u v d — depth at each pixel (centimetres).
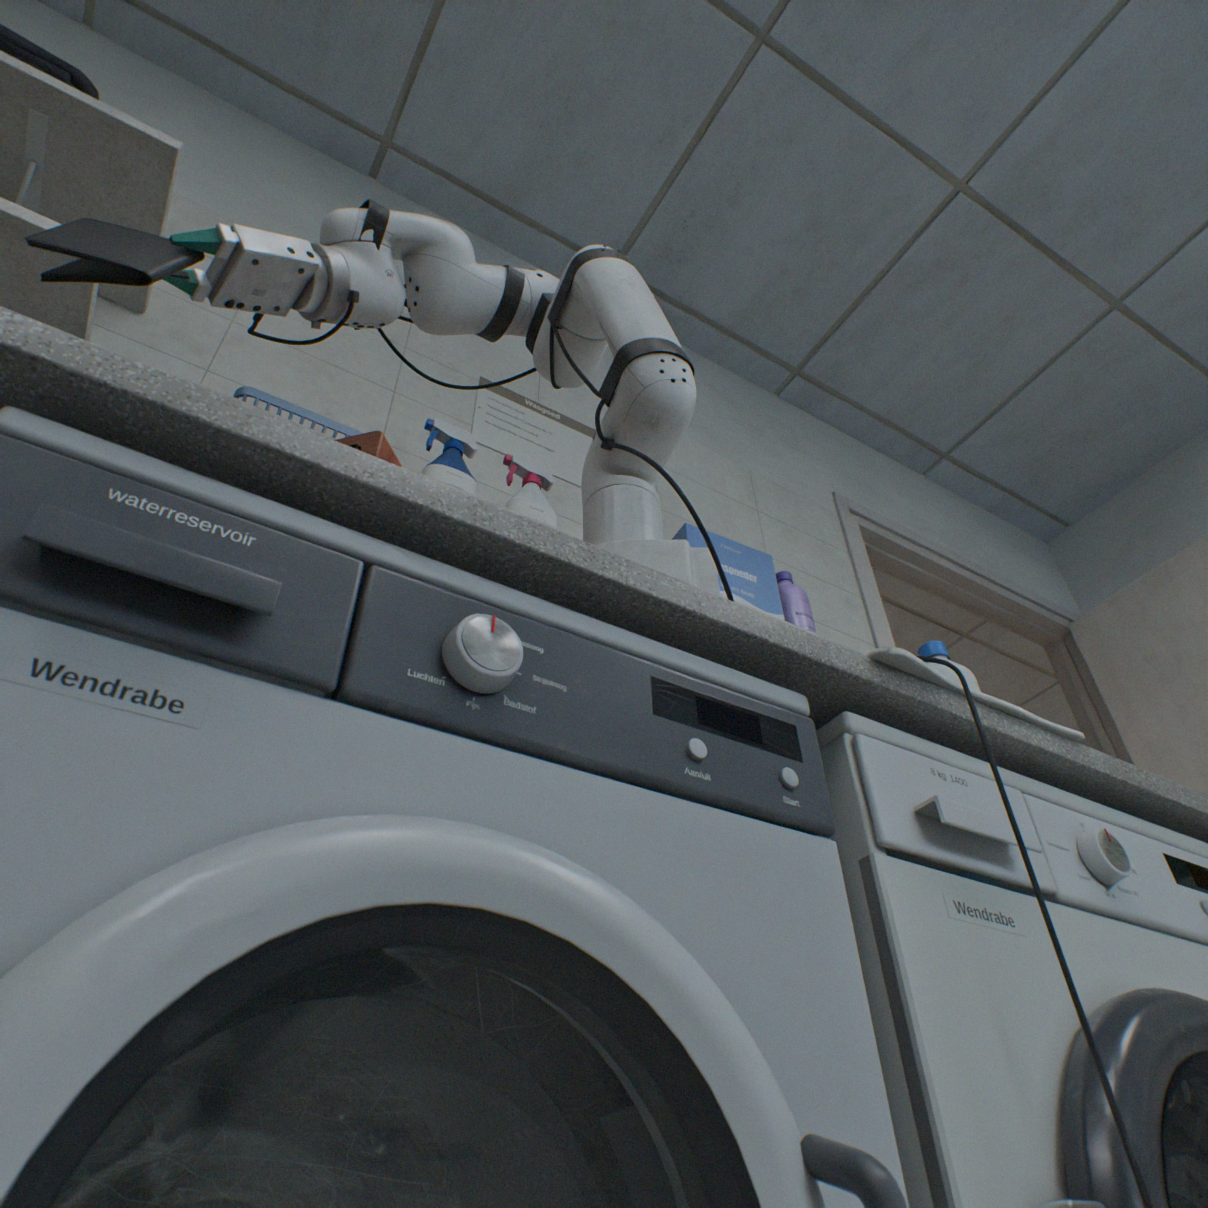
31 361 48.7
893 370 248.5
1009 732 82.1
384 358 165.7
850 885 66.4
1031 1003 64.6
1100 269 225.6
